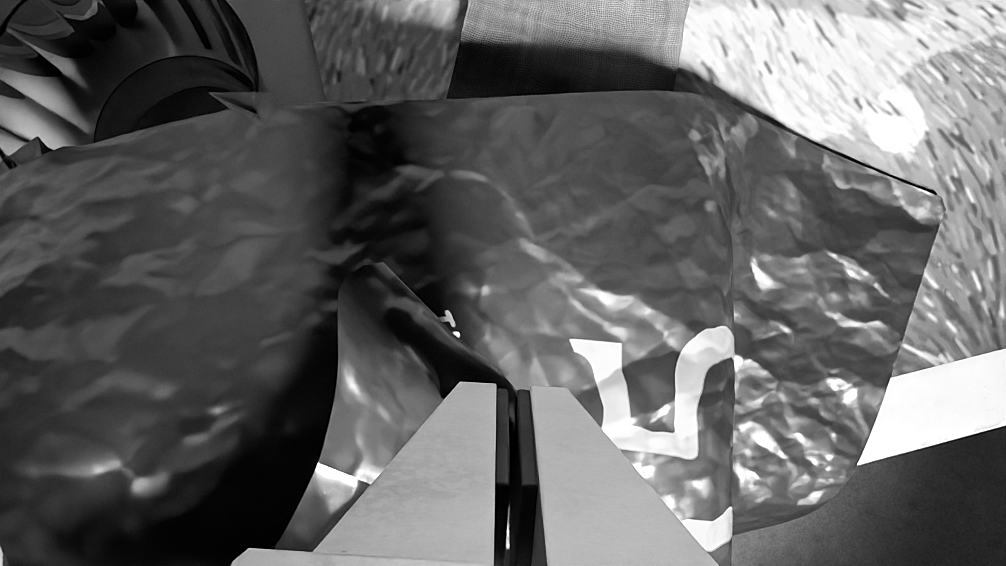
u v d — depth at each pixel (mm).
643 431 257
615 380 256
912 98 352
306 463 215
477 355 138
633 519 93
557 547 87
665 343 261
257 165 237
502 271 256
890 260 340
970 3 359
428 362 141
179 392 204
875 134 348
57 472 188
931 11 357
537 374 252
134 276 214
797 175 338
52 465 188
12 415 190
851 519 1188
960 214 347
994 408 341
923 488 1201
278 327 218
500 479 104
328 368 219
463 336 244
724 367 269
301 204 237
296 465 214
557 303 258
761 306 333
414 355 146
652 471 258
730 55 347
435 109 266
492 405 125
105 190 225
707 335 266
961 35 357
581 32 337
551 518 92
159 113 327
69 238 217
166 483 201
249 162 236
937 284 343
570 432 116
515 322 253
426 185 255
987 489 1209
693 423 260
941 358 339
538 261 260
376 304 146
